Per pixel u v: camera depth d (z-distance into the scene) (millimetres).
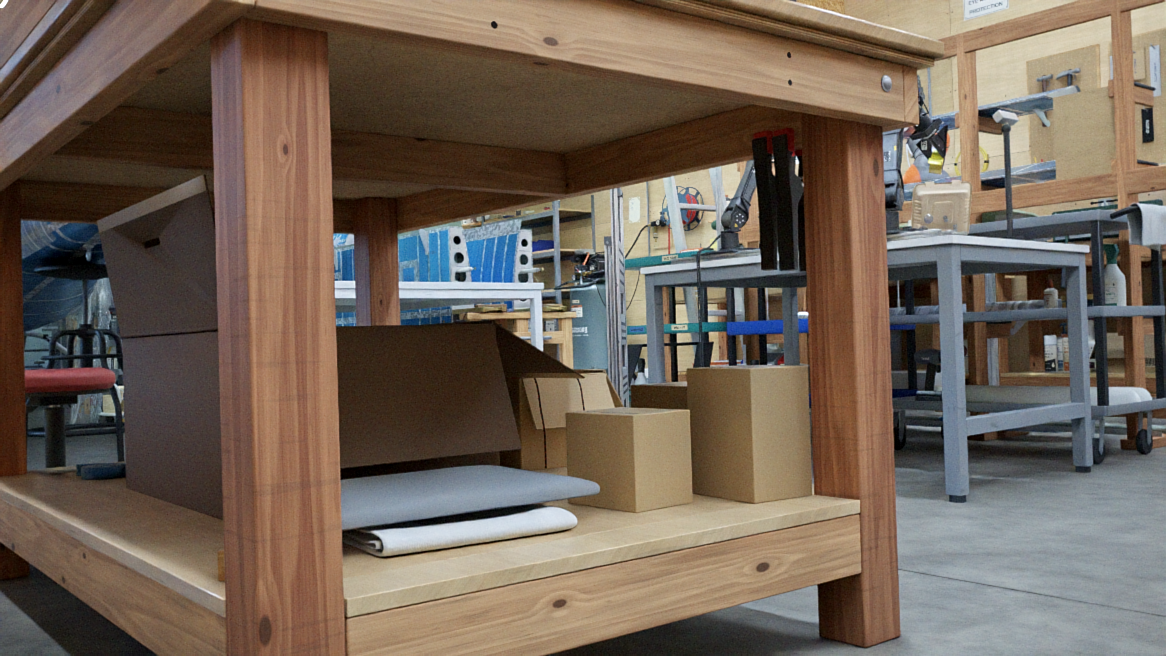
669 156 1985
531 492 1375
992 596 1821
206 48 1384
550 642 1188
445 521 1367
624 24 1233
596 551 1232
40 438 6137
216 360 1552
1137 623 1629
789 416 1581
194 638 1125
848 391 1559
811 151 1606
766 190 1778
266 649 983
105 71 1223
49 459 2834
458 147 2073
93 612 1912
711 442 1616
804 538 1465
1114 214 3482
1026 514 2610
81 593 1521
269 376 993
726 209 3538
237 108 997
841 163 1562
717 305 8203
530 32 1148
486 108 1788
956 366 2813
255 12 970
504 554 1228
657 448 1521
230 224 1017
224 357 1036
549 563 1189
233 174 1008
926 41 1566
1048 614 1696
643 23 1252
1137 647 1508
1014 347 6364
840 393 1570
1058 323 6146
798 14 1384
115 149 1673
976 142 4425
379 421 1558
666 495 1530
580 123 1935
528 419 2022
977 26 6521
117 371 7814
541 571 1182
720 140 1879
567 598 1204
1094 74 5934
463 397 1661
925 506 2776
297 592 1003
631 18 1241
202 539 1391
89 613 1905
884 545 1577
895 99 1564
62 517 1622
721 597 1359
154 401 1799
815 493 1611
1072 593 1824
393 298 2813
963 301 6628
